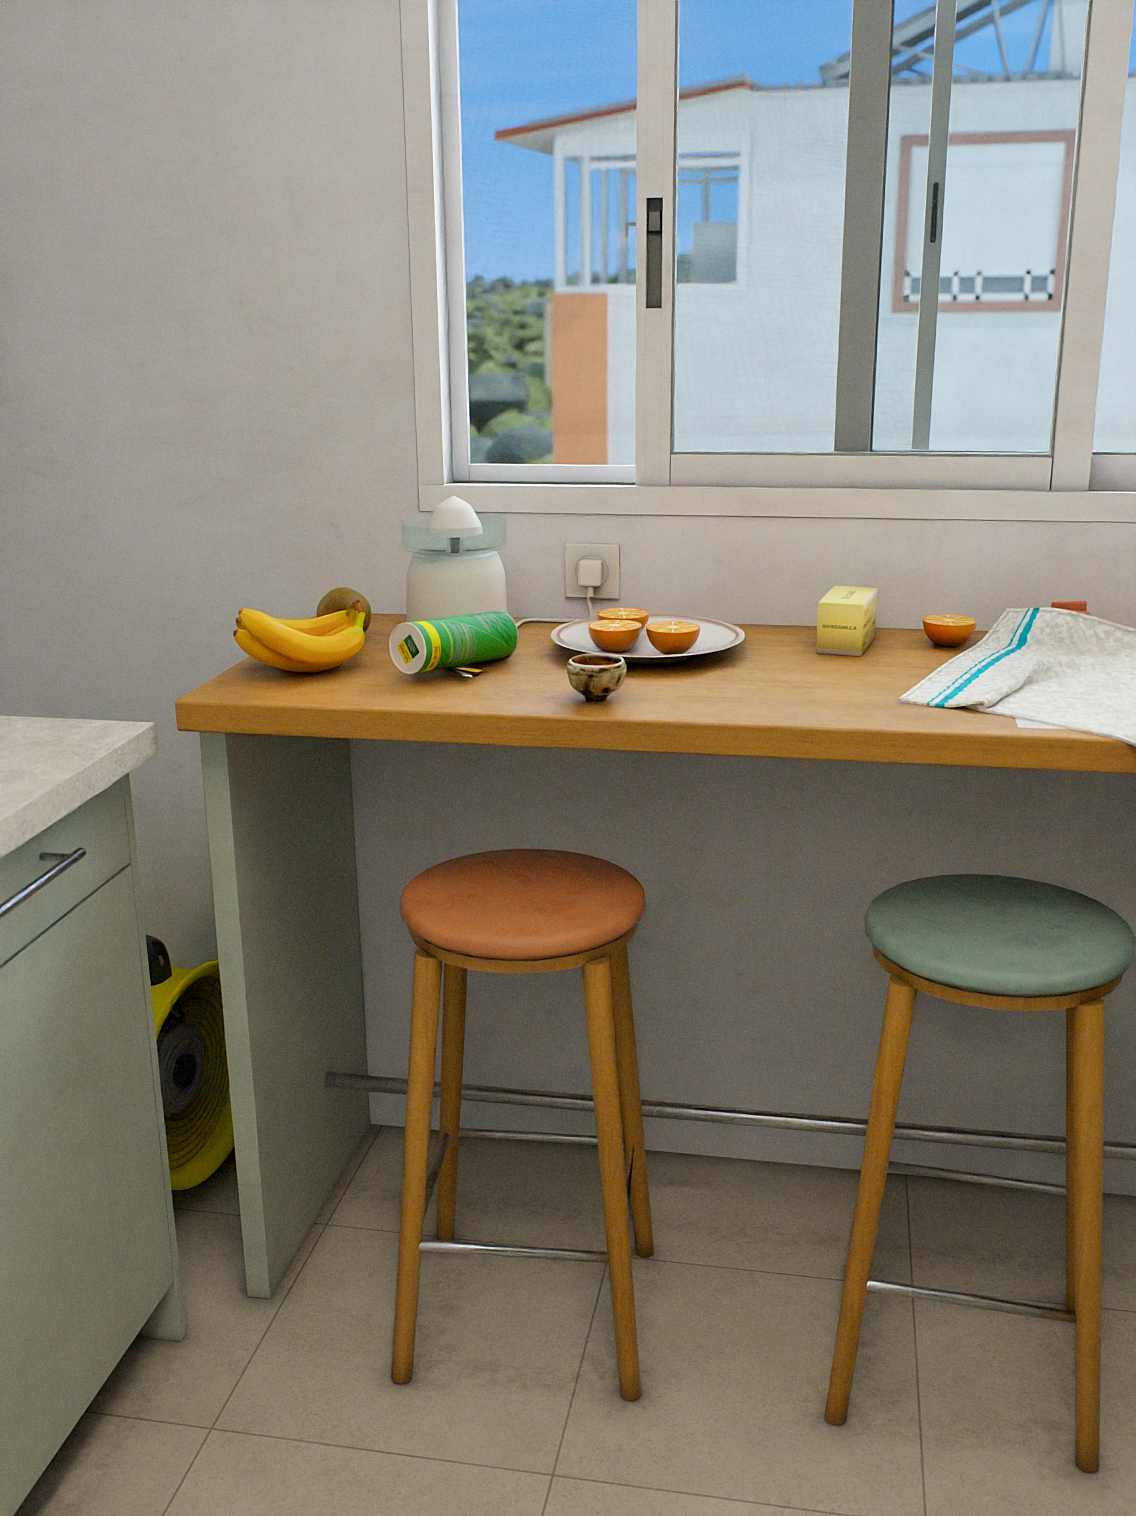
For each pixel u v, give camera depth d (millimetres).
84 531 2417
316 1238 2329
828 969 2396
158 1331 2104
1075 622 2029
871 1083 2441
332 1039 2413
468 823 2440
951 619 2093
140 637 2454
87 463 2382
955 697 1821
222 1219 2379
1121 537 2118
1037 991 1702
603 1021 1863
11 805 1552
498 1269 2249
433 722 1807
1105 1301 2162
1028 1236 2311
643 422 2209
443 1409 1969
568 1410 1965
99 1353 1861
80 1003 1773
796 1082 2466
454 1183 2269
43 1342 1724
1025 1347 2070
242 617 1906
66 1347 1778
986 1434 1915
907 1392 1989
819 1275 2226
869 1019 2408
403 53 2105
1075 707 1771
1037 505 2123
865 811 2307
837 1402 1922
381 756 2435
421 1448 1903
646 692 1876
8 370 2361
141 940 1924
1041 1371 2024
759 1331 2109
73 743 1764
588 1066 2531
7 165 2265
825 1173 2482
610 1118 1890
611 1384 2010
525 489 2255
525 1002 2518
